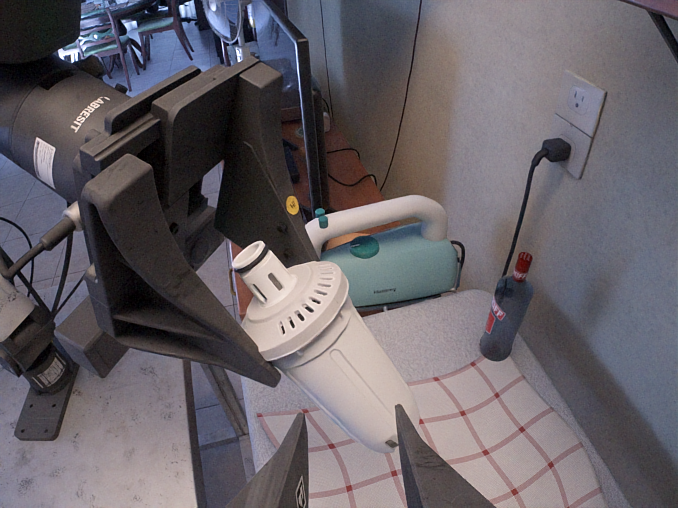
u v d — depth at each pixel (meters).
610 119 0.415
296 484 0.149
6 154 0.170
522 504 0.373
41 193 2.500
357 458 0.421
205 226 0.265
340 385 0.197
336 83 1.535
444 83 0.760
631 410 0.461
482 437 0.430
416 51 0.838
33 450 0.476
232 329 0.170
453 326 0.545
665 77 0.332
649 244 0.401
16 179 2.683
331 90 1.635
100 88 0.169
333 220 0.524
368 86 1.189
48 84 0.164
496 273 0.736
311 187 0.769
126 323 0.185
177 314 0.177
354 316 0.202
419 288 0.585
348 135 1.536
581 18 0.410
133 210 0.124
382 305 0.592
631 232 0.423
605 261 0.472
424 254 0.571
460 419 0.448
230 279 1.041
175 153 0.158
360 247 0.570
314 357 0.186
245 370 0.192
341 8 1.258
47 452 0.476
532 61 0.513
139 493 0.445
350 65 1.311
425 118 0.878
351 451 0.427
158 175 0.169
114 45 3.580
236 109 0.180
